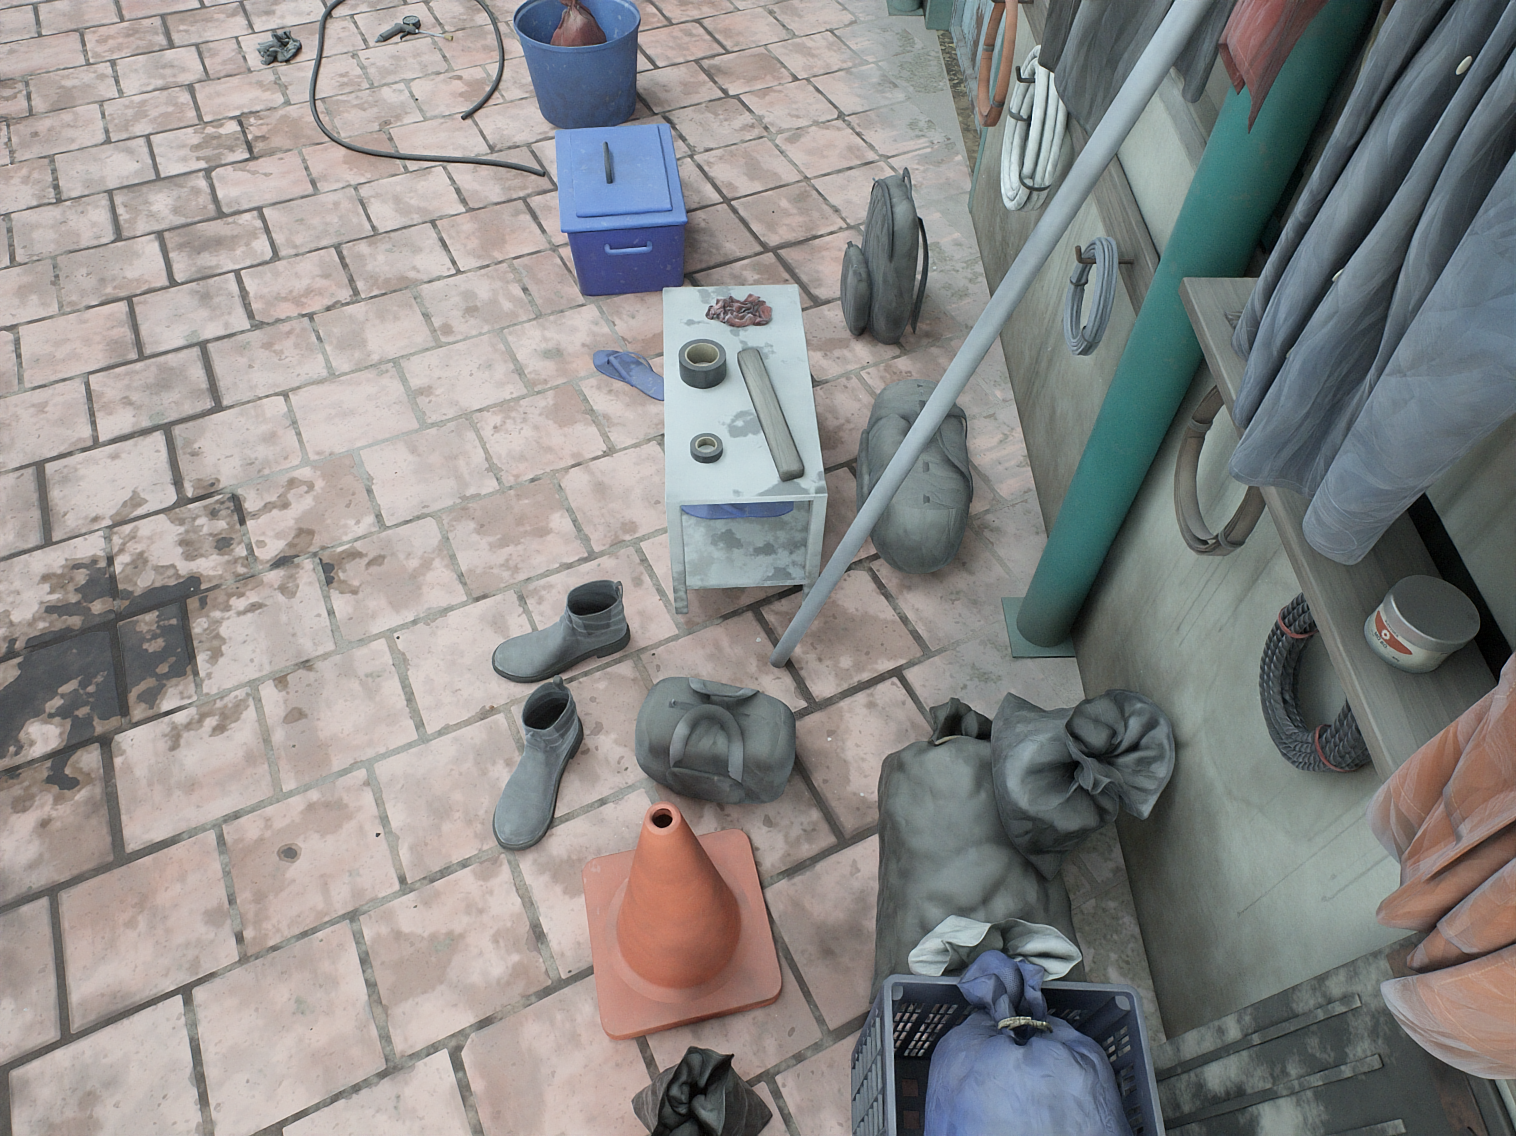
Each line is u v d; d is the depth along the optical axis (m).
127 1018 1.615
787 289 2.185
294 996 1.641
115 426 2.398
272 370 2.527
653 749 1.749
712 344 1.999
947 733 1.821
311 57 3.470
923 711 1.990
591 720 1.957
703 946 1.551
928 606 2.141
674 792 1.872
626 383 2.531
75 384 2.480
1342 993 1.097
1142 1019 1.217
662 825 1.421
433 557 2.187
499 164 3.086
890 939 1.626
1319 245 0.790
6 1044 1.588
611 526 2.251
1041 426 2.300
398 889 1.752
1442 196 0.650
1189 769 1.546
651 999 1.614
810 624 1.919
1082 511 1.747
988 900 1.583
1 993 1.633
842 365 2.590
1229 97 1.195
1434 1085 0.971
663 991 1.620
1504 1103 0.911
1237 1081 1.253
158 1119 1.531
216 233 2.860
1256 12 0.853
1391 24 0.672
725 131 3.251
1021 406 2.462
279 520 2.238
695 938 1.521
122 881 1.747
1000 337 2.659
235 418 2.424
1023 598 2.151
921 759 1.690
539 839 1.796
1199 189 1.275
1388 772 0.864
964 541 2.250
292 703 1.964
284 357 2.557
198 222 2.893
